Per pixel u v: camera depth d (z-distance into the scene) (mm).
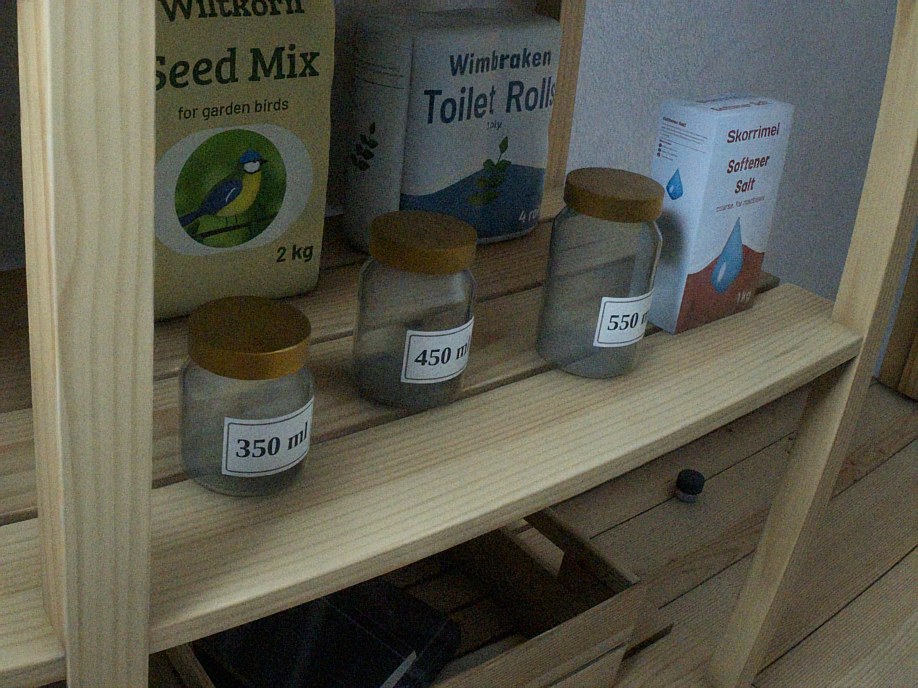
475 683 639
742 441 1305
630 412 543
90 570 369
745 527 1113
